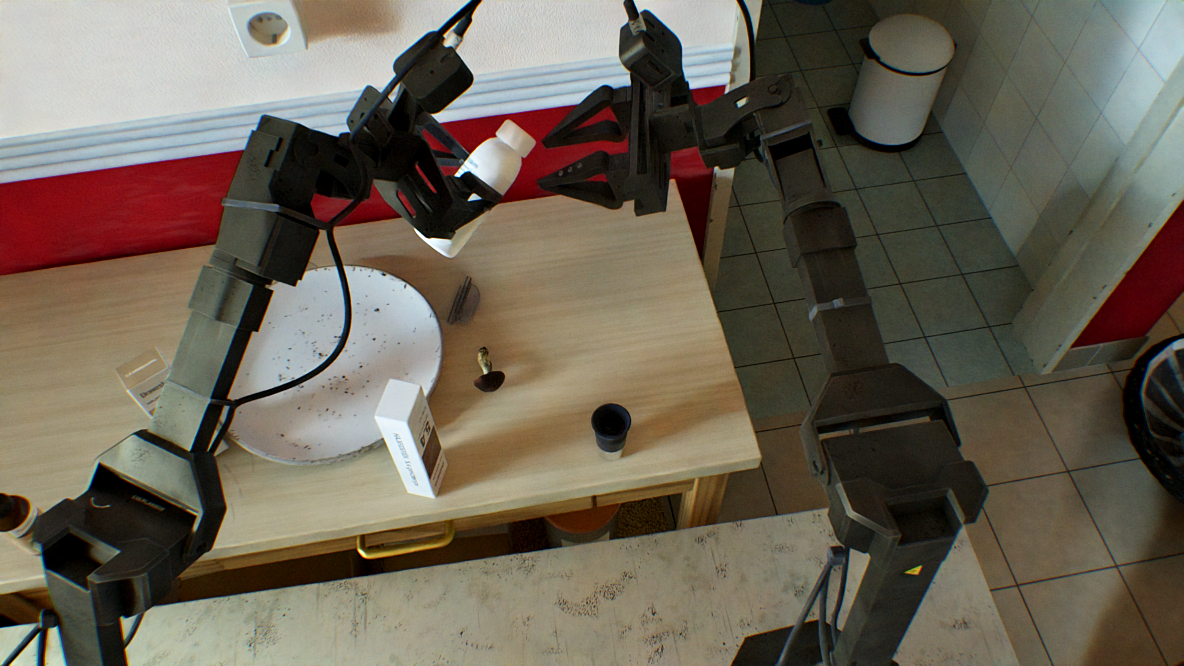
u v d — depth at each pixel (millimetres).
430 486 932
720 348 1057
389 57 999
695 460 977
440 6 958
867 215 2192
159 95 987
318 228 663
